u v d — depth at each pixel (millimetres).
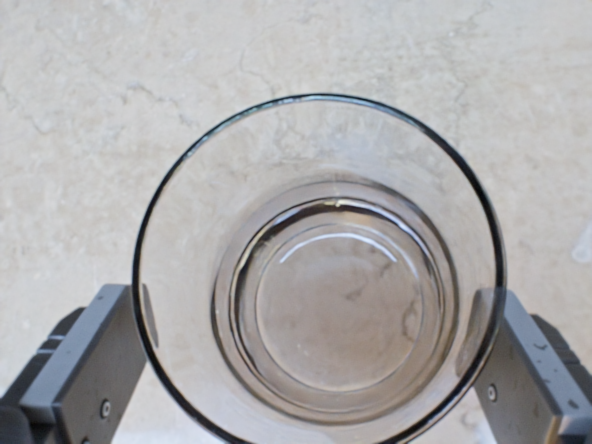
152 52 236
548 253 181
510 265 182
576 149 190
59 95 238
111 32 244
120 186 218
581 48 202
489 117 200
